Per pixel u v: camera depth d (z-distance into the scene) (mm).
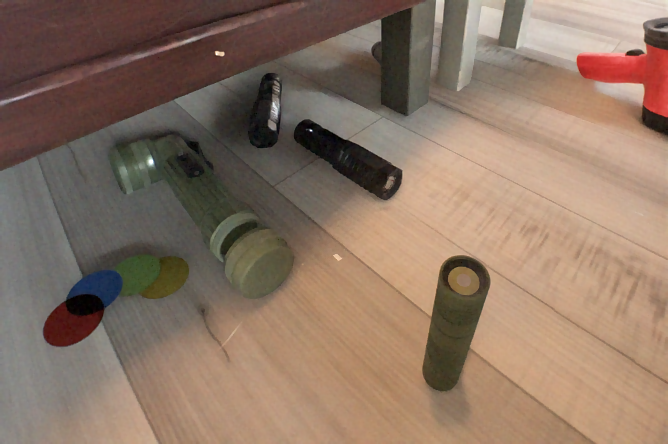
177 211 362
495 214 356
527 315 271
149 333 261
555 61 642
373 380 236
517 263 309
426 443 206
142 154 366
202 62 236
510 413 217
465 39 511
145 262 303
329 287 294
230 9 251
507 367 241
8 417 207
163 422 213
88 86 191
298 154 436
